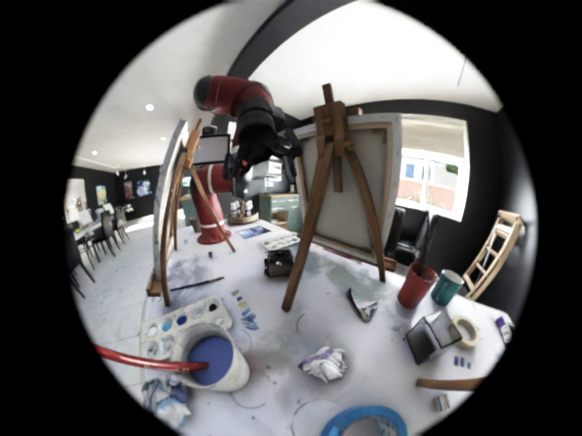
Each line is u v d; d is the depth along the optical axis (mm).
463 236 871
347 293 320
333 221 410
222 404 55
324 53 571
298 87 1233
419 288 209
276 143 165
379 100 1193
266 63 721
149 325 111
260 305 271
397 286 324
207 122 1888
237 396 76
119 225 1192
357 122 196
